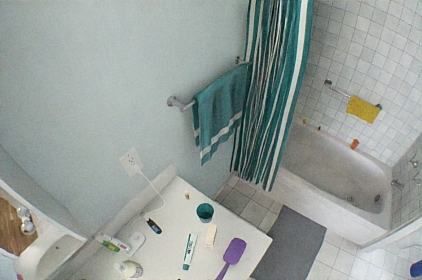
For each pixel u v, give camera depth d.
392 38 0.837
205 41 0.659
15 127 0.249
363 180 1.508
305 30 0.643
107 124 0.474
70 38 0.290
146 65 0.501
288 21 0.680
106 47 0.374
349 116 1.436
